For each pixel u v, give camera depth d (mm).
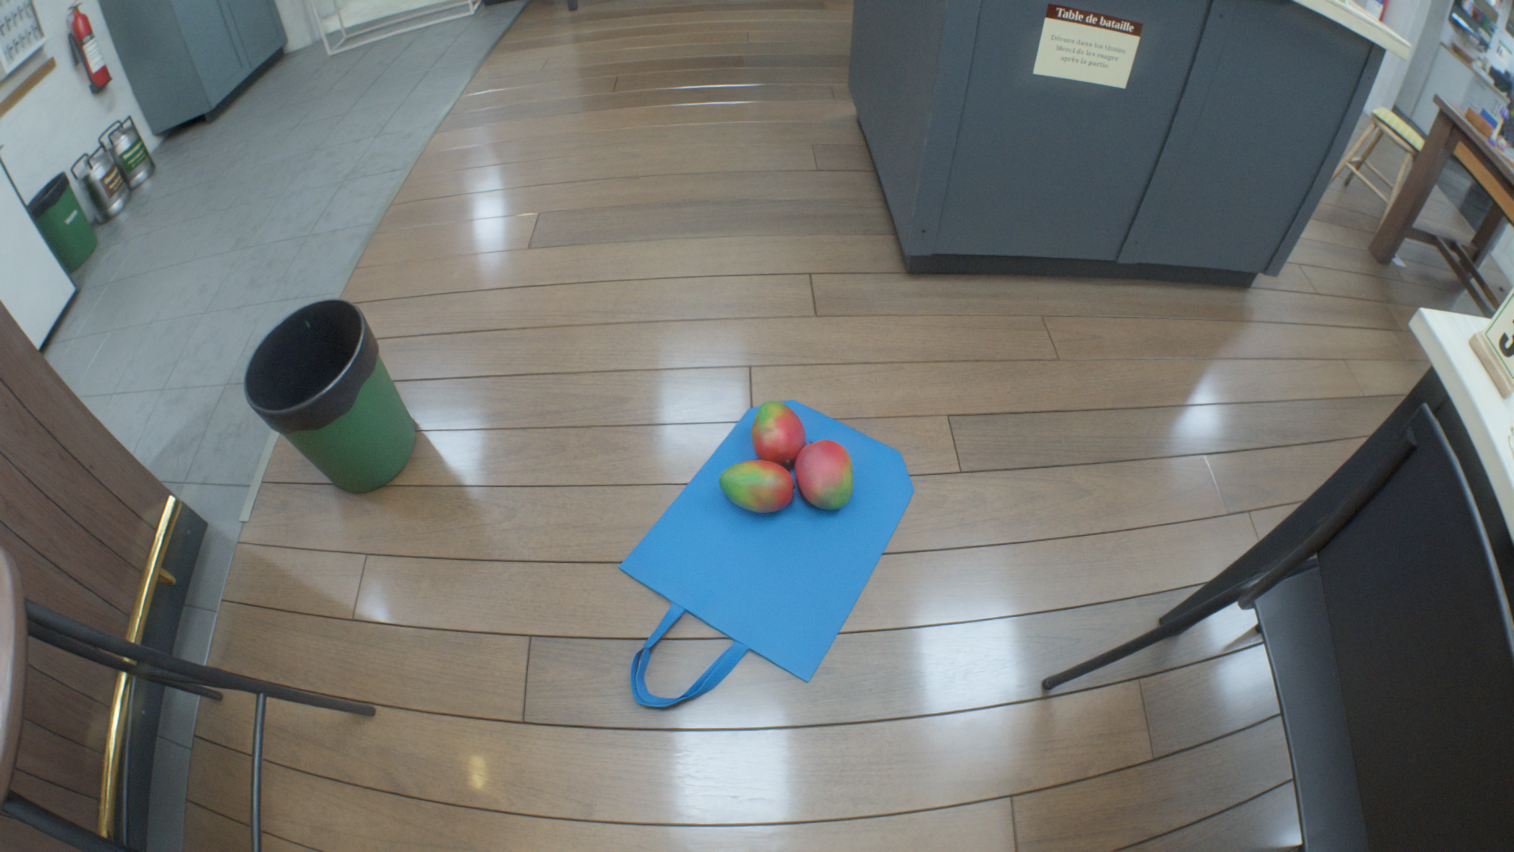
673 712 908
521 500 1132
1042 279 1468
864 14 1537
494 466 1176
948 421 1224
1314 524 592
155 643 849
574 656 961
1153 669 897
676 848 779
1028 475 1143
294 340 1051
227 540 1060
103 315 1561
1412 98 2910
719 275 1478
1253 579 554
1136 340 1347
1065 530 1070
